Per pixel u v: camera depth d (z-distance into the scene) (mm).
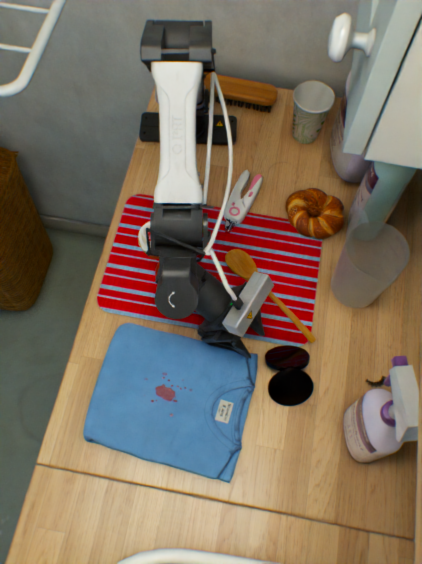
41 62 1290
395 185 866
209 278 789
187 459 851
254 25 1087
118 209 1053
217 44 1147
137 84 1297
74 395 900
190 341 929
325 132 1144
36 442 1729
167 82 692
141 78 1277
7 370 1824
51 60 1278
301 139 1118
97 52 1229
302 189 1082
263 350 940
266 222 1045
